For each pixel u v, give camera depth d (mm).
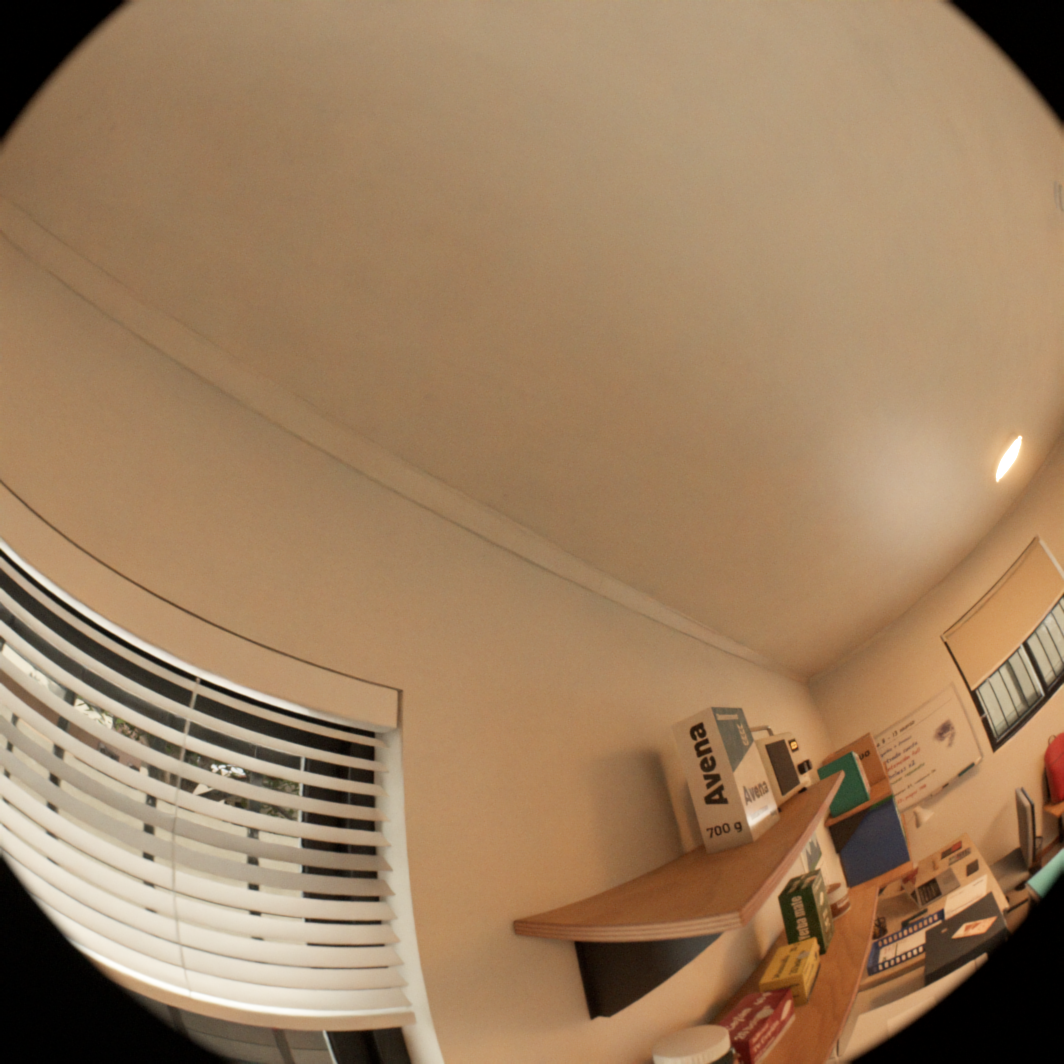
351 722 289
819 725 1706
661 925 150
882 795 750
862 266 386
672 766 550
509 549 626
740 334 460
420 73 215
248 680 233
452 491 565
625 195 333
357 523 432
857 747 1129
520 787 348
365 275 354
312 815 251
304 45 152
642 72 231
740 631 1129
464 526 577
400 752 296
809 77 200
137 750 132
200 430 320
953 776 960
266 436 394
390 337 408
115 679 147
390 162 278
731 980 221
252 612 272
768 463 631
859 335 467
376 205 306
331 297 361
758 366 496
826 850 736
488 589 534
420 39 185
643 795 457
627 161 306
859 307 433
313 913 138
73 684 113
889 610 1580
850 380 527
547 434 531
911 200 295
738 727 484
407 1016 91
